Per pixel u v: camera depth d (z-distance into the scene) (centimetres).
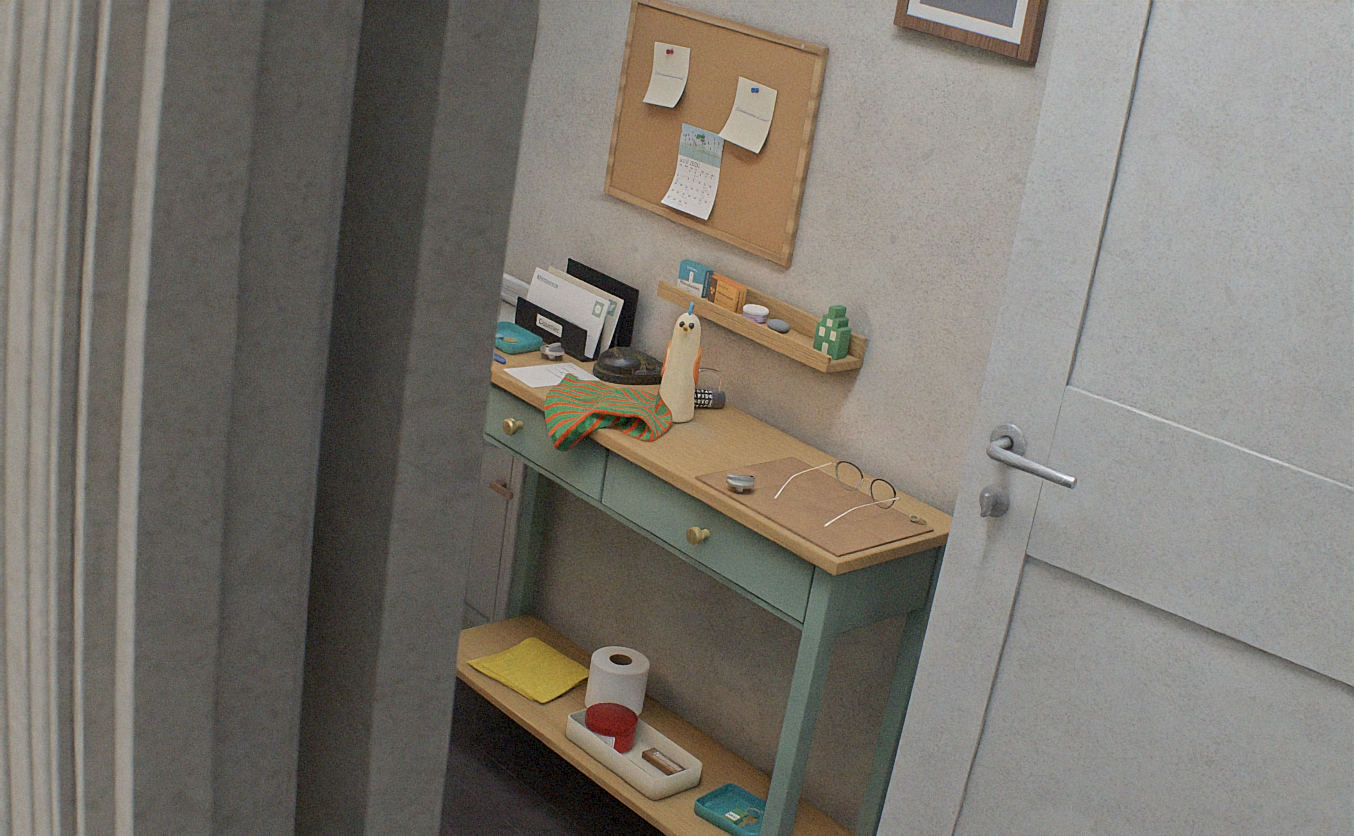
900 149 264.6
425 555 75.6
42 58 59.0
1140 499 216.3
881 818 249.7
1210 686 215.3
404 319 71.7
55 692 65.7
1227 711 214.4
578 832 306.8
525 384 290.5
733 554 258.6
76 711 66.4
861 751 285.3
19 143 61.7
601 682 306.5
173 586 65.3
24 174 61.6
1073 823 231.1
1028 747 233.5
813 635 248.1
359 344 75.9
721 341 298.6
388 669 76.7
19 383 64.1
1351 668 202.2
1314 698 206.7
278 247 65.1
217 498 65.4
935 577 262.1
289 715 73.5
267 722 72.8
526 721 303.4
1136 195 210.5
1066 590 226.0
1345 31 190.4
